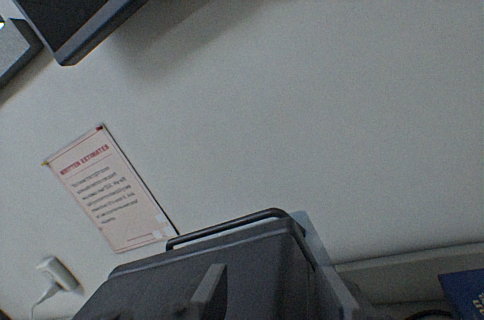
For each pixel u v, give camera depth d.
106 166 0.522
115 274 0.256
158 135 0.458
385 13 0.299
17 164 0.600
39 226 0.687
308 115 0.372
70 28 0.331
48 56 0.450
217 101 0.401
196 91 0.403
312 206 0.434
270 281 0.144
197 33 0.365
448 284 0.235
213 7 0.345
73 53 0.347
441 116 0.327
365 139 0.364
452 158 0.344
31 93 0.497
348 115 0.357
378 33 0.308
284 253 0.161
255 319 0.126
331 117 0.364
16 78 0.491
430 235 0.399
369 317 0.069
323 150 0.388
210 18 0.352
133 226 0.579
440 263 0.390
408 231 0.406
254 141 0.412
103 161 0.519
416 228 0.400
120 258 0.650
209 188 0.477
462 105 0.316
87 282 0.744
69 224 0.647
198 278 0.111
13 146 0.577
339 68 0.335
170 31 0.374
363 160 0.378
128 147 0.488
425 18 0.291
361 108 0.348
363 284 0.447
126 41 0.399
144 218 0.557
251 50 0.355
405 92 0.326
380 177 0.381
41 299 0.696
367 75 0.330
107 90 0.447
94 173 0.541
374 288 0.444
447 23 0.288
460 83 0.308
